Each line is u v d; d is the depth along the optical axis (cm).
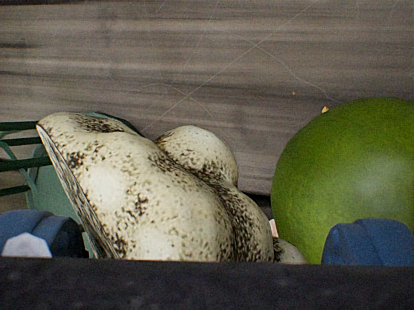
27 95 32.7
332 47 25.7
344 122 19.7
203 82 28.3
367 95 25.2
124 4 29.8
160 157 8.6
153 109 29.5
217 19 27.8
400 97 24.7
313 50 26.0
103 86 30.6
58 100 31.9
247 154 27.7
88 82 31.0
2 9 33.0
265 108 27.1
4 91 33.4
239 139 27.8
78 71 31.2
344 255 8.8
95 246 11.2
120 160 8.4
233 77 27.7
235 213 8.9
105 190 8.3
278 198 20.7
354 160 18.6
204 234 8.0
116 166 8.3
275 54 26.8
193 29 28.3
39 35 32.1
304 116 26.4
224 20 27.6
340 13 25.5
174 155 10.0
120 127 9.7
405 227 9.0
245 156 27.7
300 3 26.1
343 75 25.6
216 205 8.4
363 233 8.8
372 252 8.2
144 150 8.5
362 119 19.4
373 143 18.6
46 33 31.9
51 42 31.8
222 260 8.2
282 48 26.6
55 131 9.0
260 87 27.2
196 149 10.1
